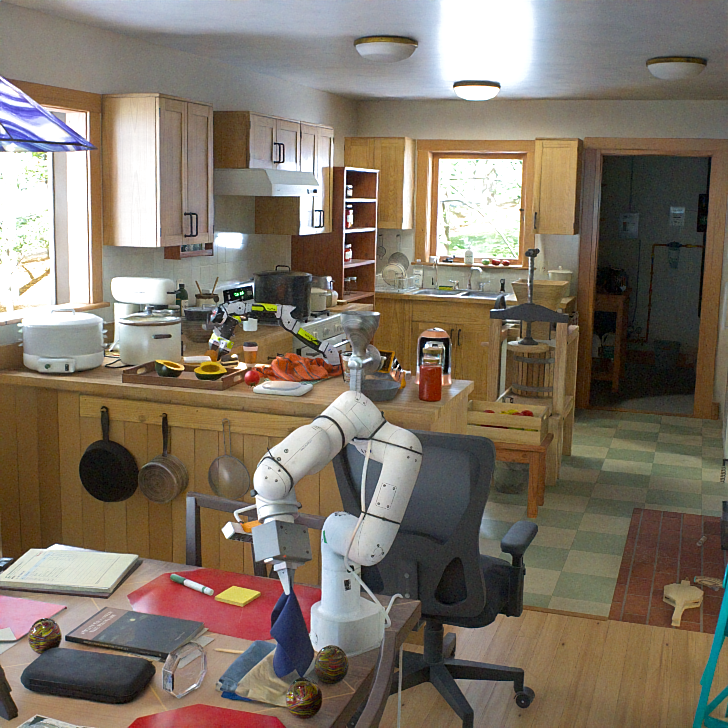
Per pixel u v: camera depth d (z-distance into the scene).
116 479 4.008
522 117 7.906
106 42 4.811
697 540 4.987
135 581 2.383
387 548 1.945
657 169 10.018
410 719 3.224
